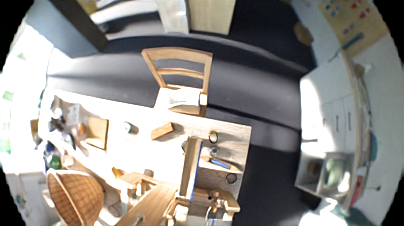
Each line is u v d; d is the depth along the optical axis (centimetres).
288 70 141.7
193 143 41.7
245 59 142.7
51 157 38.4
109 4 185.5
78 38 95.9
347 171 63.0
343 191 54.5
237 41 147.7
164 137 53.2
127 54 145.4
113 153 51.6
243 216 112.3
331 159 73.5
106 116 54.7
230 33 150.2
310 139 102.1
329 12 69.6
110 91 136.2
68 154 50.3
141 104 133.0
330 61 71.7
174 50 51.5
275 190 117.0
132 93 135.2
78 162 49.8
